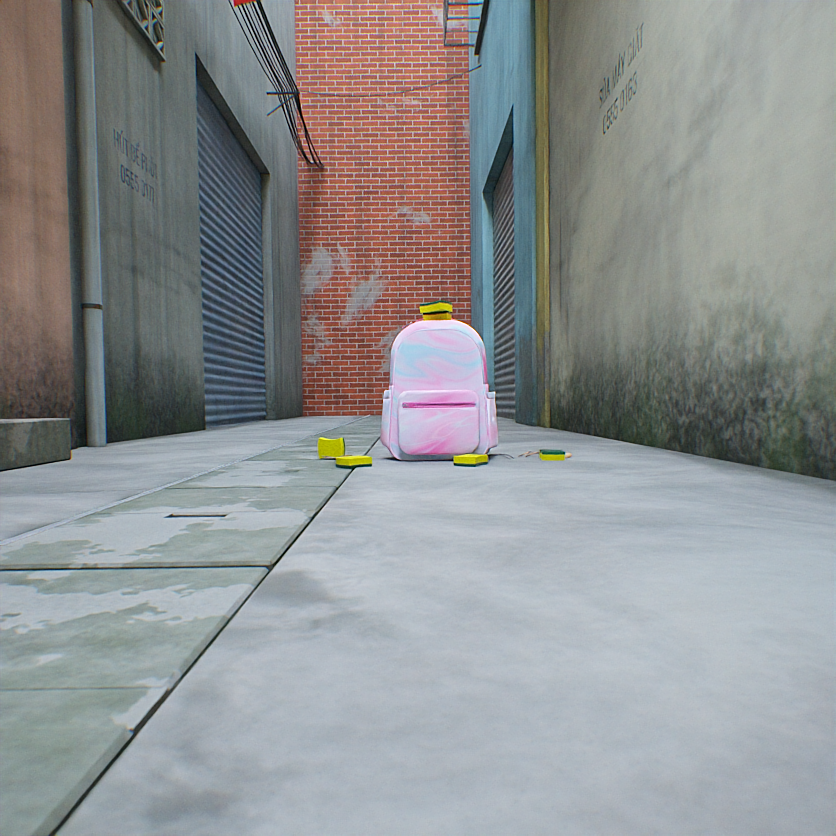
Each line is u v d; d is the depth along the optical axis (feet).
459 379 6.093
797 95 4.640
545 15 12.651
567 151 11.286
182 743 1.078
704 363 6.158
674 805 0.896
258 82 19.793
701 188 6.171
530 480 4.529
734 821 0.861
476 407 5.969
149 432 11.150
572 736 1.083
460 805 0.903
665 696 1.224
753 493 3.781
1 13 7.018
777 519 2.972
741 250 5.447
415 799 0.918
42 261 7.740
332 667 1.378
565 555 2.340
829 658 1.391
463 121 26.715
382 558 2.331
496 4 18.427
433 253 26.929
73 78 8.765
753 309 5.270
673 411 6.898
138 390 10.721
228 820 0.877
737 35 5.465
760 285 5.161
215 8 15.395
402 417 6.004
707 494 3.766
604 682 1.288
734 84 5.526
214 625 1.670
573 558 2.294
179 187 12.793
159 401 11.614
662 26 7.052
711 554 2.326
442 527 2.888
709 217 6.016
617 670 1.344
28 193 7.473
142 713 1.205
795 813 0.876
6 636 1.610
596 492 3.906
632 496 3.727
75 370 8.713
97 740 1.104
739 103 5.447
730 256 5.634
